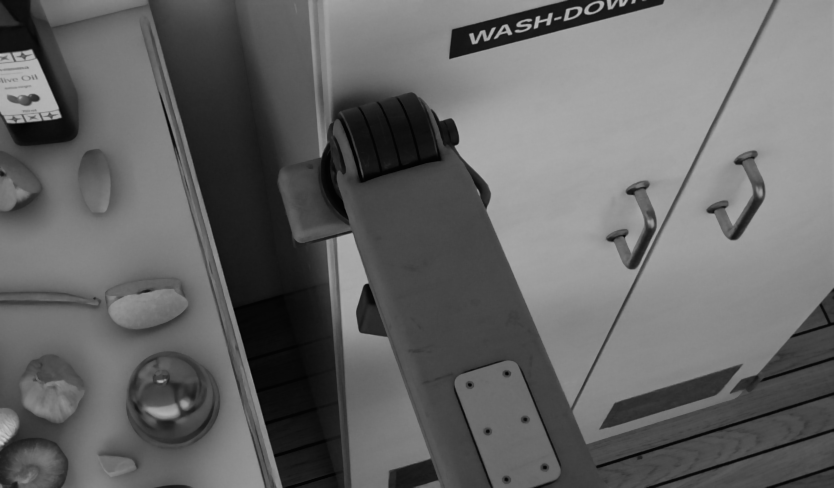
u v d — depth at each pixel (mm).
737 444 2102
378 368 1346
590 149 1012
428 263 638
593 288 1327
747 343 1743
